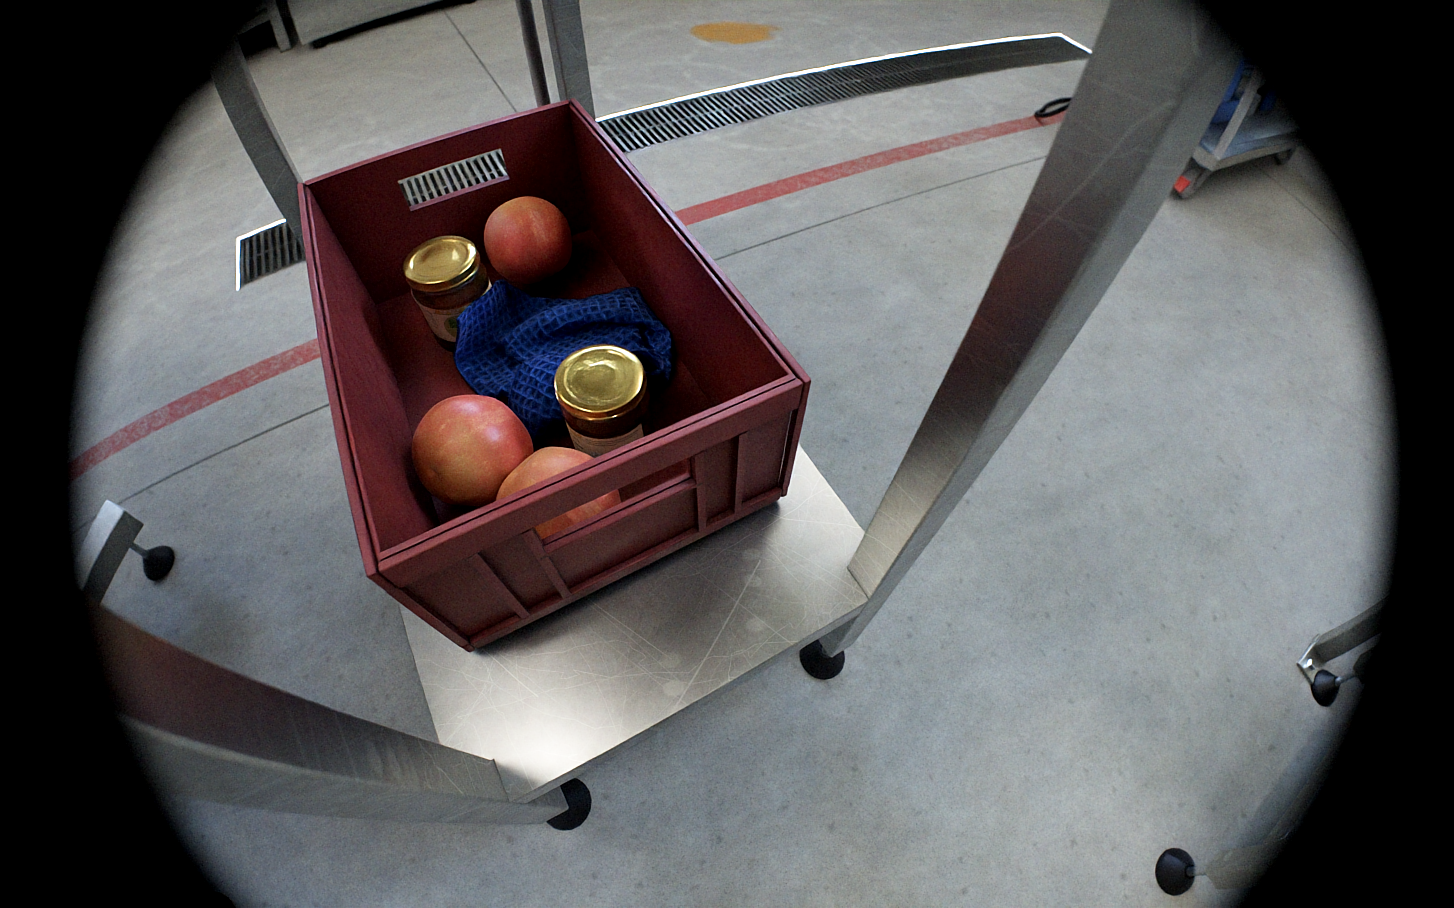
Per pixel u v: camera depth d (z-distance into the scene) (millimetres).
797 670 642
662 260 462
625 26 1561
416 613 317
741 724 611
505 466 403
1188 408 861
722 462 375
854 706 623
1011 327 208
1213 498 774
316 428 796
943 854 546
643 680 392
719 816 563
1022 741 604
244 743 143
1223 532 745
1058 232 174
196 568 676
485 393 496
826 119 1279
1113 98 139
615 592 424
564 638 406
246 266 989
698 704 400
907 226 1071
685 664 399
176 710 122
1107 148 147
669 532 415
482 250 582
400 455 407
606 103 1299
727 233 1042
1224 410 862
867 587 421
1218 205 1194
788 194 1112
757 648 406
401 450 417
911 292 973
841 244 1035
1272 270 1077
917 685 636
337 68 1456
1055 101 1385
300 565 686
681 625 413
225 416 804
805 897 526
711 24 1573
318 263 392
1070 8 1880
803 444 802
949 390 253
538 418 458
